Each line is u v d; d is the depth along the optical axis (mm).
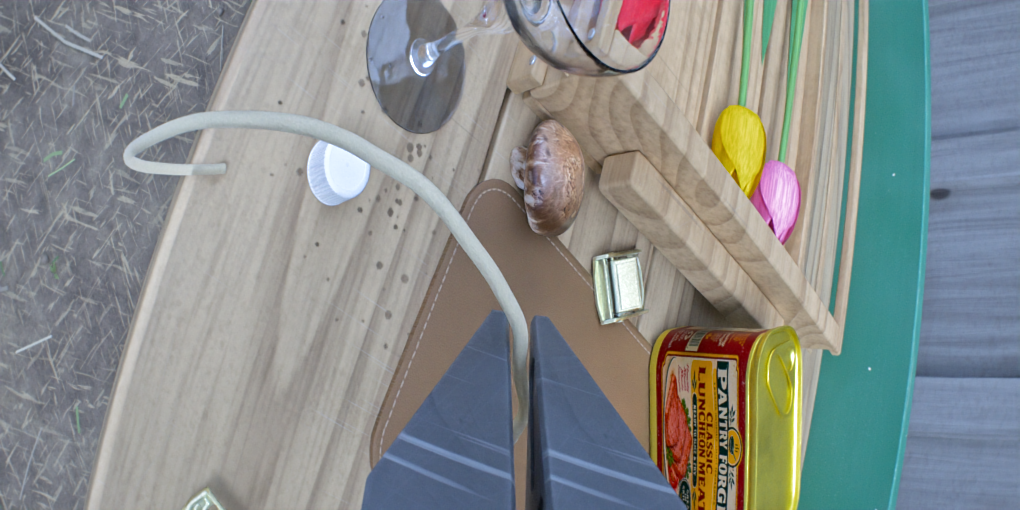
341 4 288
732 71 464
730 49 463
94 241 878
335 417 281
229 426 252
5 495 746
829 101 595
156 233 945
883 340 519
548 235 335
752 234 364
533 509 123
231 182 256
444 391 127
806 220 503
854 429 514
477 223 325
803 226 501
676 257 379
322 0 282
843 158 612
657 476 115
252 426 258
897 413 483
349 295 288
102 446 218
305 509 271
